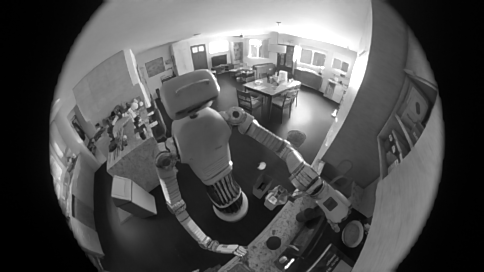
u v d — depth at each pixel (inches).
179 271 29.56
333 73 149.85
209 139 18.84
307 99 158.69
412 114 7.06
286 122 116.62
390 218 4.57
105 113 61.78
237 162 83.57
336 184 27.05
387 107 15.03
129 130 56.65
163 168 15.62
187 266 33.23
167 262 31.80
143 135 48.39
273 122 116.48
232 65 259.69
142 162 52.11
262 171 78.10
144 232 41.33
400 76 8.07
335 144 33.25
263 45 209.85
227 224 53.82
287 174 75.71
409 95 7.06
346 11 16.16
